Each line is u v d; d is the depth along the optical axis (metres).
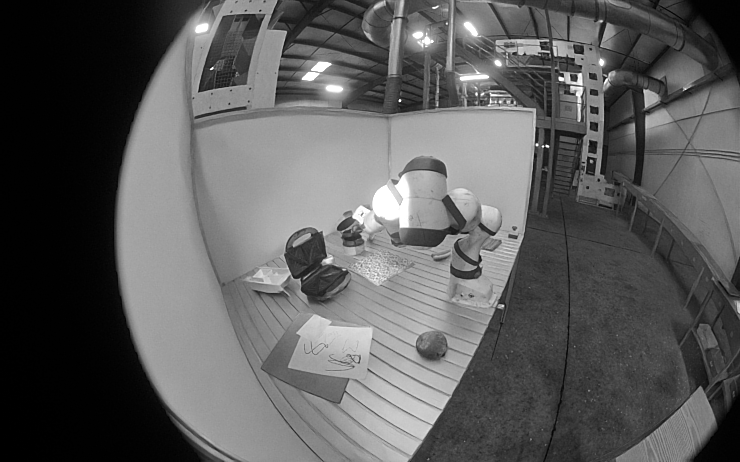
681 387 0.583
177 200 0.184
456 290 0.841
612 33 3.844
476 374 1.364
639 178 7.879
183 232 0.211
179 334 0.061
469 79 7.698
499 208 1.592
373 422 0.358
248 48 0.525
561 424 0.859
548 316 1.932
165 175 0.099
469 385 1.272
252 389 0.231
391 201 0.495
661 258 2.944
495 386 1.252
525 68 5.968
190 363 0.055
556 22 4.949
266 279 0.763
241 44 0.462
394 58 1.875
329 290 0.792
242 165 0.738
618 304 1.945
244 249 0.834
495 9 5.254
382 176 1.873
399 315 0.756
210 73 0.340
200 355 0.092
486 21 6.324
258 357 0.435
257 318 0.586
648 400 0.714
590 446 0.611
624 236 4.118
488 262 1.160
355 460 0.243
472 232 0.756
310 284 0.790
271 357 0.448
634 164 8.716
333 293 0.757
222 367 0.148
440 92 19.490
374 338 0.637
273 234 1.020
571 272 2.715
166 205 0.108
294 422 0.282
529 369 1.367
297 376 0.423
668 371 0.844
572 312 1.948
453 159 1.630
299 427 0.275
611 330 1.594
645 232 4.485
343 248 1.250
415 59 6.638
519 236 1.524
